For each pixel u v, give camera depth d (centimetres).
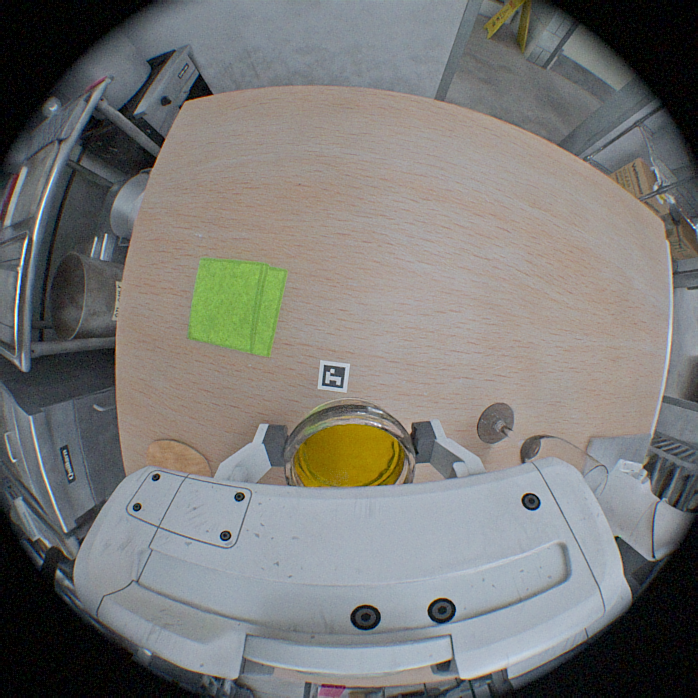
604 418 35.6
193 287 36.0
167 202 35.4
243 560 5.7
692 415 72.4
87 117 32.0
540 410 35.8
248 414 36.6
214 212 35.4
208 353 36.3
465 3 36.7
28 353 34.9
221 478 9.5
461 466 9.9
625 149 69.1
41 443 31.9
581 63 77.7
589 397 35.5
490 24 95.2
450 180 34.5
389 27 58.0
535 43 84.9
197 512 7.1
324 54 77.4
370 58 78.4
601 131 69.3
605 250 34.1
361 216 35.1
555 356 35.3
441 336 35.6
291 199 35.1
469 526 6.6
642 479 28.5
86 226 92.7
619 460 34.3
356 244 35.3
